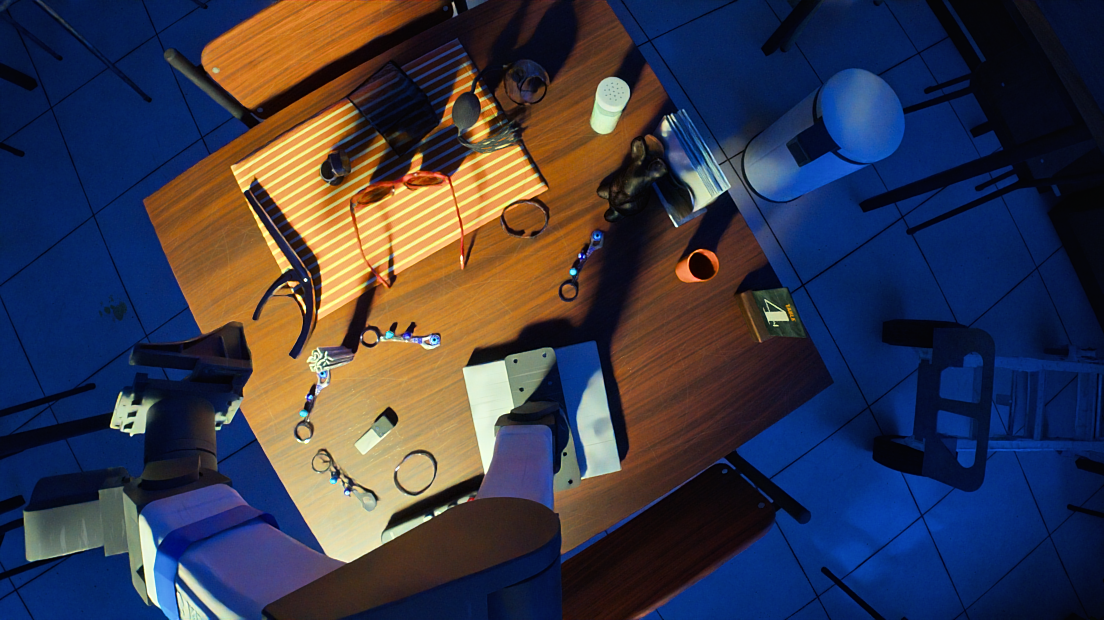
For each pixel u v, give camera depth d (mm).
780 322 538
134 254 1266
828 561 1356
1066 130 743
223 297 561
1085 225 1309
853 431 1377
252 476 1264
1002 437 1168
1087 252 1343
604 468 564
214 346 381
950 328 1062
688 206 541
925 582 1375
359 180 576
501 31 597
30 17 1269
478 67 593
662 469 586
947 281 1420
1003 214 1447
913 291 1410
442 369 575
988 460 1406
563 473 551
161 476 241
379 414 568
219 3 1312
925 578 1375
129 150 1277
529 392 552
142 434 1246
